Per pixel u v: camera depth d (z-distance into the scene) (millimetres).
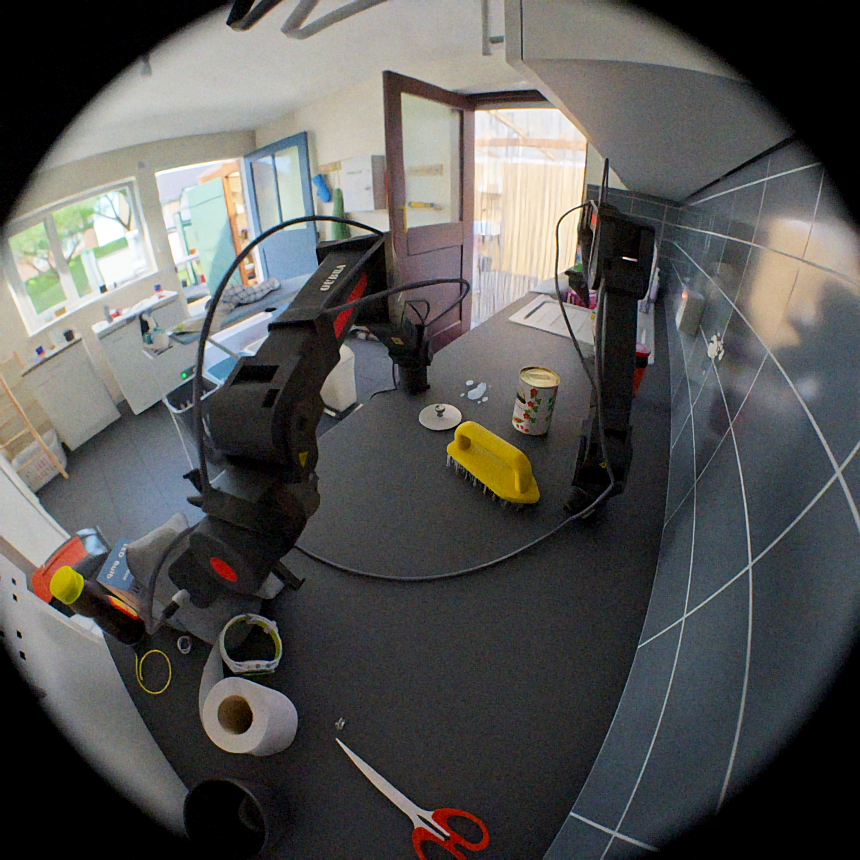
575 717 260
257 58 1048
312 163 2491
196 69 929
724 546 228
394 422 657
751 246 305
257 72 1228
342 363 2104
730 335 369
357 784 214
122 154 1592
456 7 790
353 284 303
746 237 325
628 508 477
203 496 190
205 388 1962
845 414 109
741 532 207
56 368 1673
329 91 1869
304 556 431
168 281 2633
